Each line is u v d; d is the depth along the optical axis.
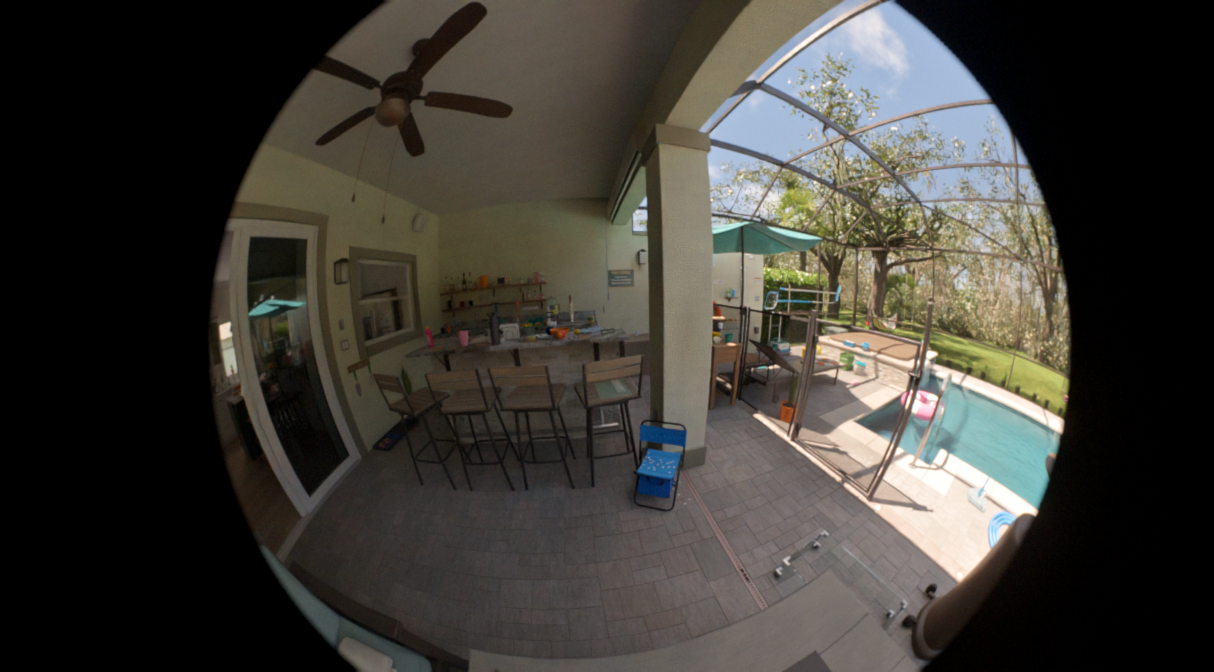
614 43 0.761
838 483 1.399
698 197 1.408
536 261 3.871
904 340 0.986
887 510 0.962
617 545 1.187
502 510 1.364
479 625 0.527
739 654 0.263
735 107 2.039
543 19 0.467
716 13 0.371
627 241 4.133
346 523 0.669
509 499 1.479
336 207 0.990
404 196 2.068
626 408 1.676
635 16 0.535
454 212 3.272
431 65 0.336
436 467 1.652
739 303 4.901
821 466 1.639
